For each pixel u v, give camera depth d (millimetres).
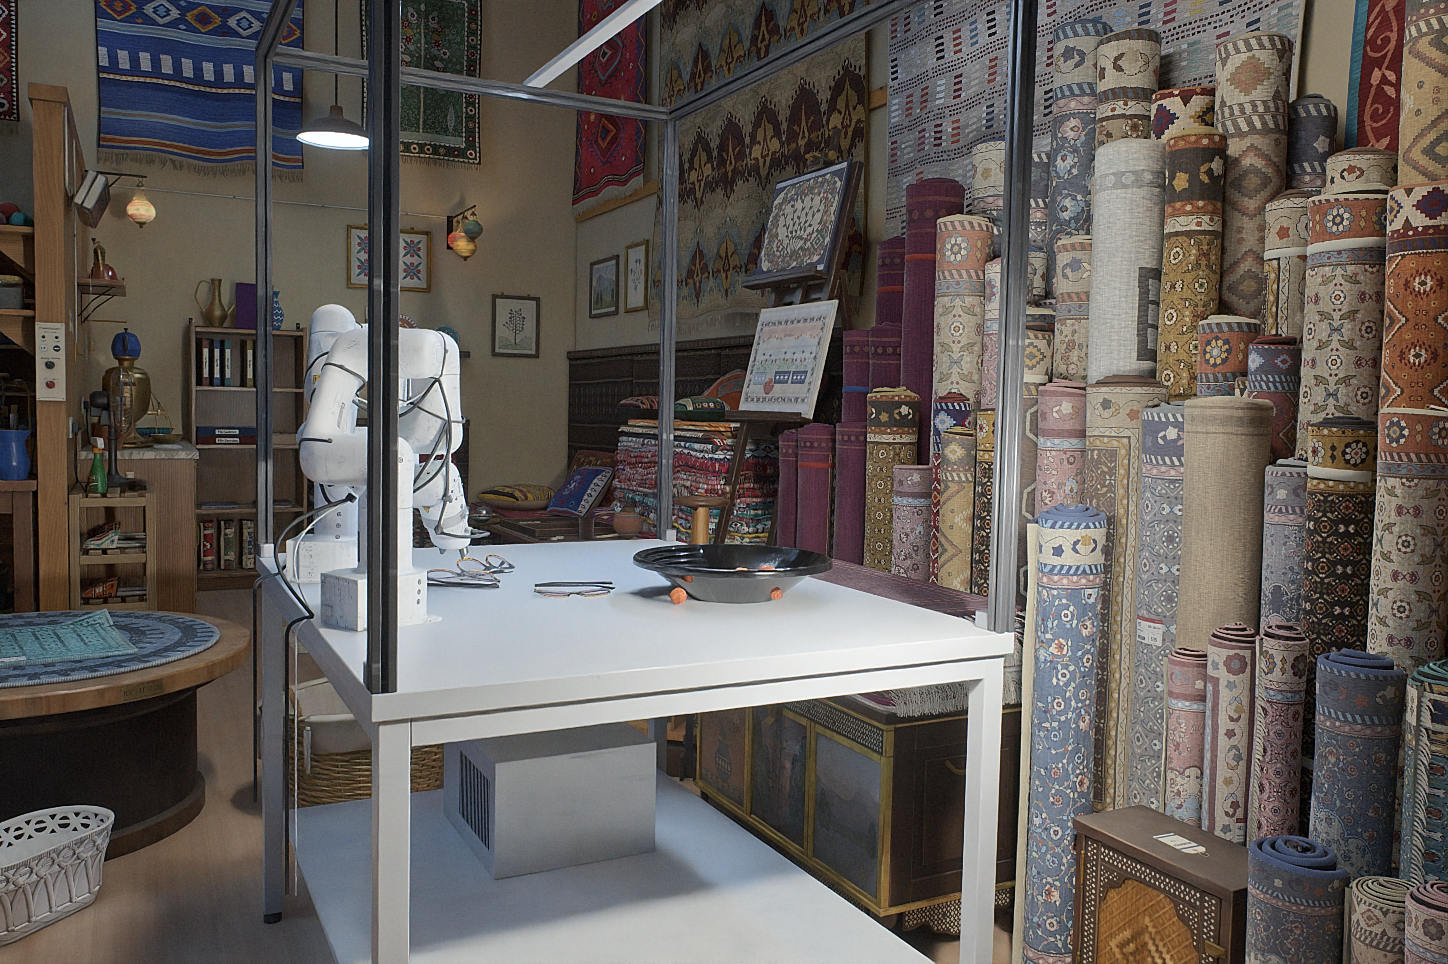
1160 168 2686
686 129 6044
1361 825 1697
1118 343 2708
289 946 2344
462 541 1979
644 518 5103
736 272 5560
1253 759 1921
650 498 5044
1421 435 1768
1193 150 2573
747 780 2800
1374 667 1692
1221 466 2101
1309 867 1635
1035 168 3444
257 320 2369
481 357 7476
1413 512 1780
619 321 7048
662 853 2283
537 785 2164
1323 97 2691
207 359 6483
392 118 1273
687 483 4675
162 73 6469
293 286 6920
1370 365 2089
